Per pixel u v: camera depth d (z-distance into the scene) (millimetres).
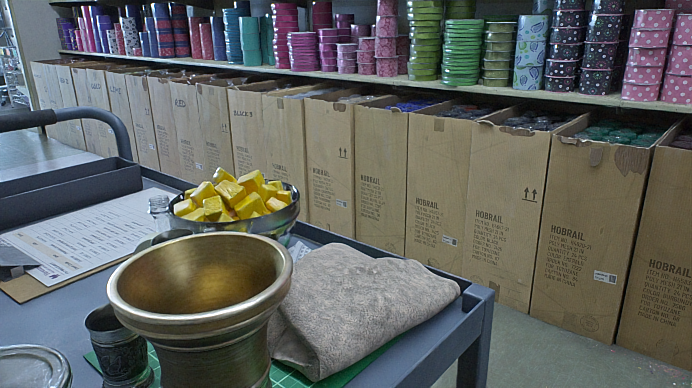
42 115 938
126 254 670
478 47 2299
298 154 2662
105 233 735
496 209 1991
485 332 538
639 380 1666
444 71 2367
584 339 1875
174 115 3383
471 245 2119
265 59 3479
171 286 413
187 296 421
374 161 2377
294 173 2725
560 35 2039
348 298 479
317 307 459
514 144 1871
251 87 3053
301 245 586
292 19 3046
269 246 416
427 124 2120
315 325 441
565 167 1762
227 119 2993
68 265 643
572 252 1830
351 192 2514
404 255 2427
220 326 325
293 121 2615
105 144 4230
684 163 1541
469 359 553
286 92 2853
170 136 3521
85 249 686
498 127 1891
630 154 1614
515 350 1821
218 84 3238
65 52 5065
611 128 2026
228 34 3386
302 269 511
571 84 2096
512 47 2223
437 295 527
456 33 2262
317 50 3013
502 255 2033
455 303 555
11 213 766
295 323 445
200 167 3347
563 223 1822
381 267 528
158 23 3872
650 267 1693
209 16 3947
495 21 2417
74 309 556
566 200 1792
